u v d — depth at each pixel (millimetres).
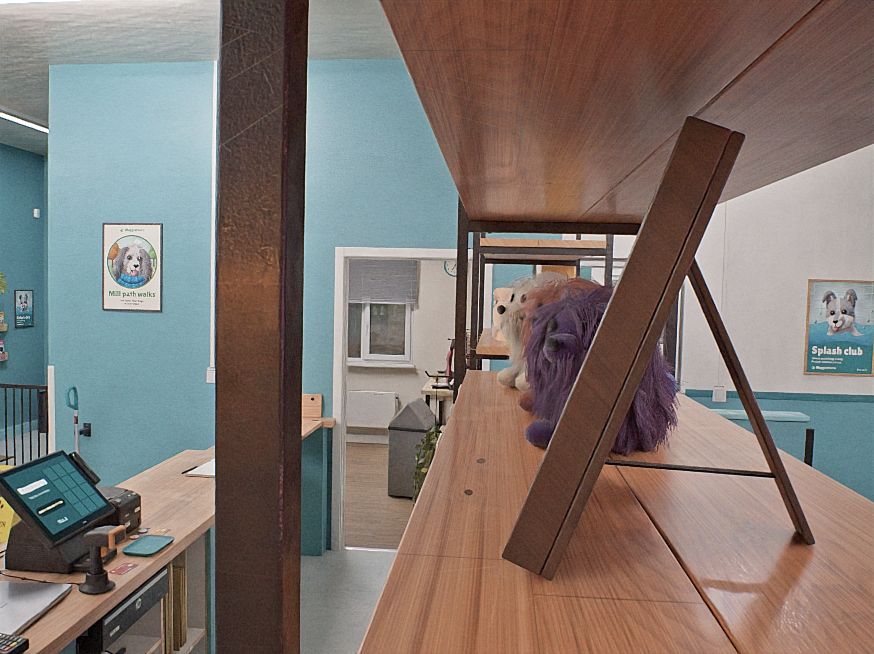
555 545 469
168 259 4899
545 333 883
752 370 4569
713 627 410
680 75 493
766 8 371
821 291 4493
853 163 4440
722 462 821
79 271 4966
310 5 3802
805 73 478
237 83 234
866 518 618
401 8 388
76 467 2374
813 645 389
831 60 449
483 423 1033
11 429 8075
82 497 2283
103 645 1965
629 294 449
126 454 5006
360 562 4691
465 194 1152
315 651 3517
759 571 495
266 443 240
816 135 660
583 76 503
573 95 553
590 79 510
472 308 2518
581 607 434
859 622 417
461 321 1593
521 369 1387
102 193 4920
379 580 4408
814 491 704
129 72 4855
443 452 843
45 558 2120
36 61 4832
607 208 1291
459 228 1582
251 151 235
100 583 2014
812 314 4506
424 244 4726
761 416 550
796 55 443
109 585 2030
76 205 4943
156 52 4623
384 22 4031
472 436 939
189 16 3984
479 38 432
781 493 577
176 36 4315
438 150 4684
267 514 241
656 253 444
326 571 4525
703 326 4583
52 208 4961
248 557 242
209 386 4920
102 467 5029
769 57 449
